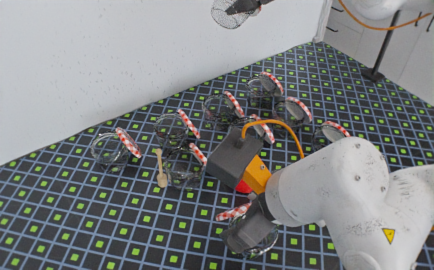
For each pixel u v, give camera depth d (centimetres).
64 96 70.9
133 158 73.5
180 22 77.4
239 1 51.3
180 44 81.7
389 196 30.9
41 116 70.2
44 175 69.3
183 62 86.1
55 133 75.1
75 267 54.6
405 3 46.4
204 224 61.7
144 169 71.3
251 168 39.9
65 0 58.4
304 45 112.7
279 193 36.2
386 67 192.6
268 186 38.8
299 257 56.7
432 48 163.0
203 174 70.5
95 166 71.6
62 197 65.3
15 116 66.5
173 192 67.0
